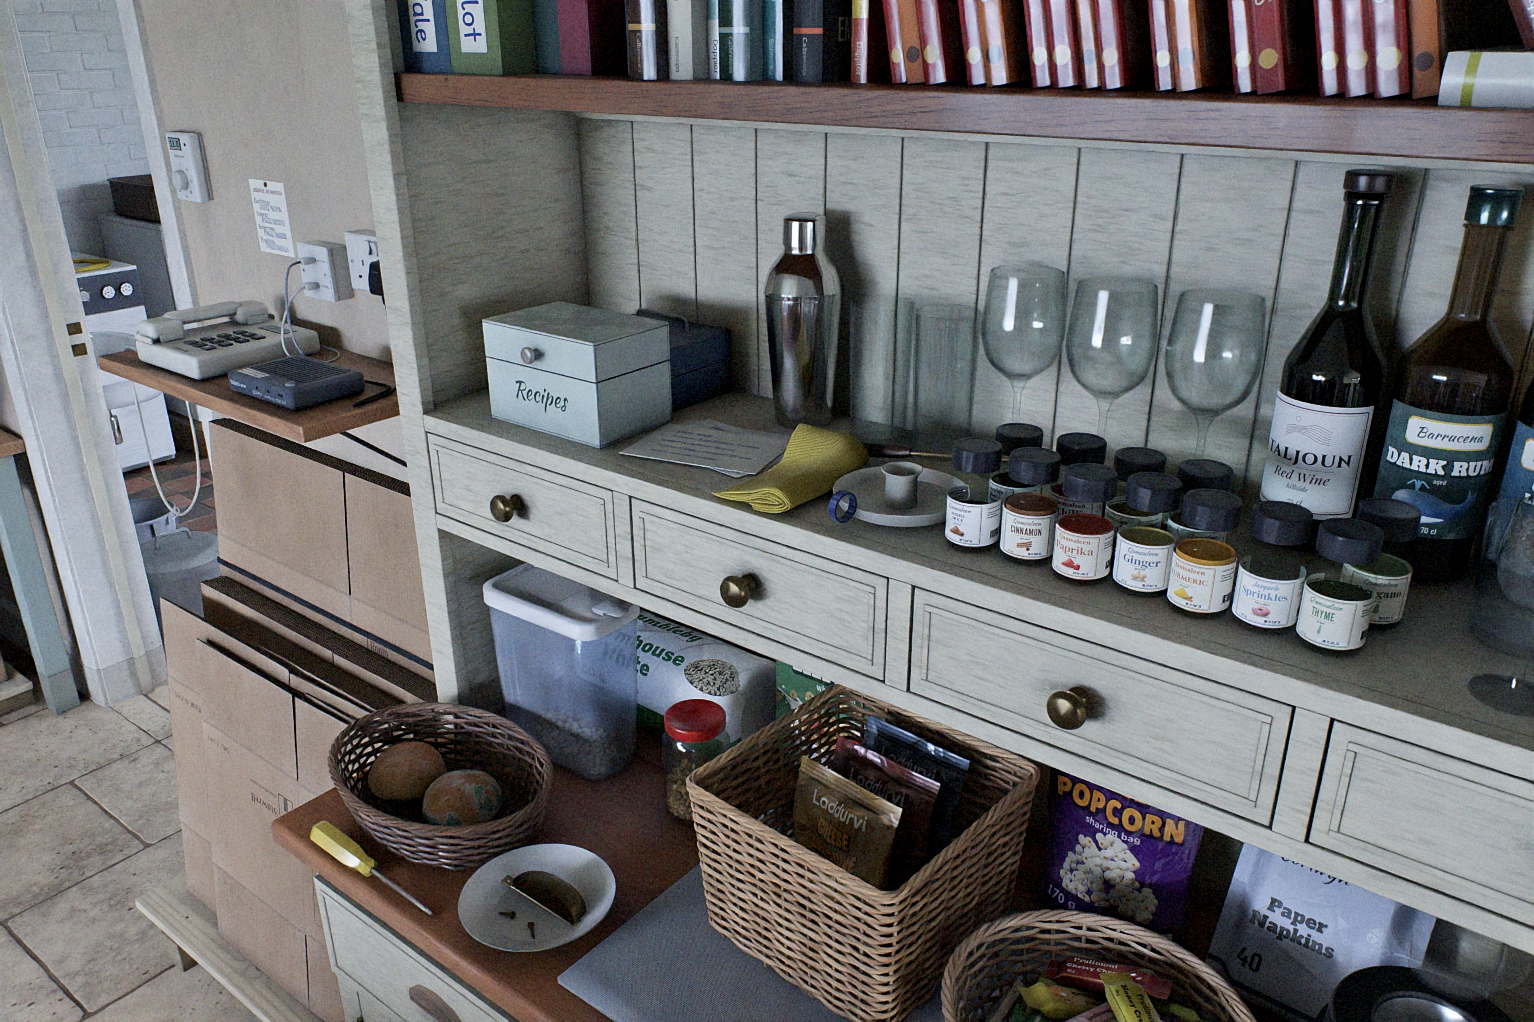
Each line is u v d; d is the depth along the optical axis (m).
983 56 0.857
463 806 1.288
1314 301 0.961
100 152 5.032
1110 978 0.973
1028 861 1.267
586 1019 1.069
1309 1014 1.034
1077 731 0.895
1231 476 0.885
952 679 0.956
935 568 0.933
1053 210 1.076
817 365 1.219
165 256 4.770
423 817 1.336
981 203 1.120
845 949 1.011
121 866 2.620
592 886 1.213
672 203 1.363
